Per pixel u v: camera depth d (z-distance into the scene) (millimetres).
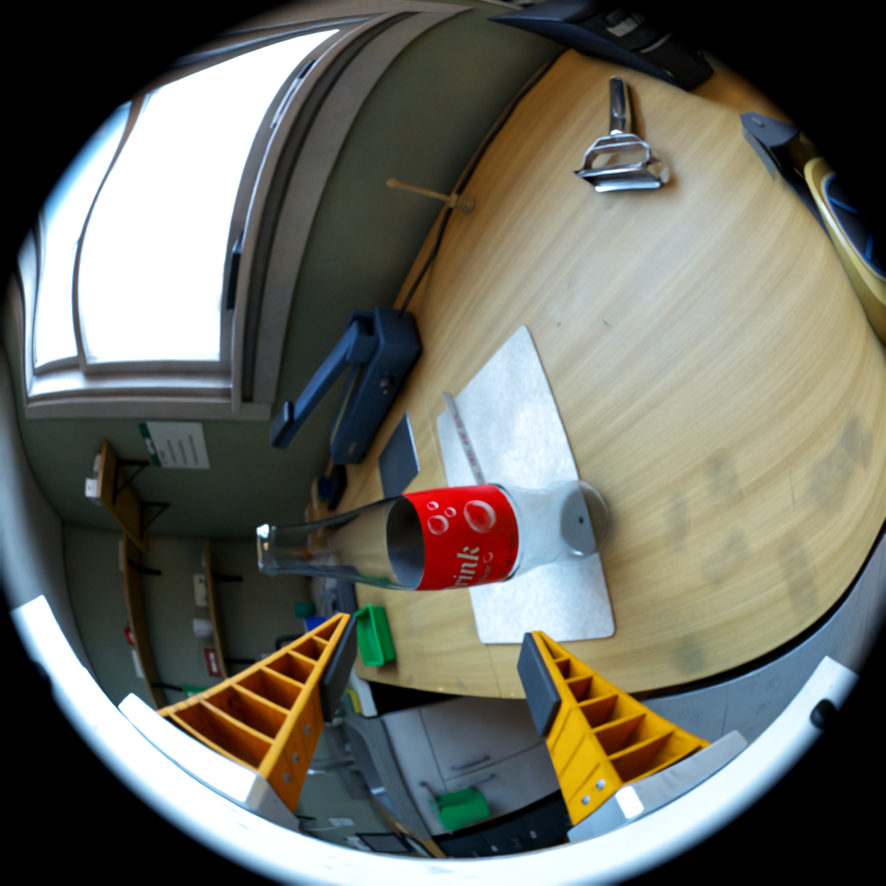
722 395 167
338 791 977
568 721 54
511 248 337
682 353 190
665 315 199
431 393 482
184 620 1155
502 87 300
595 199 237
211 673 1001
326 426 924
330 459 1031
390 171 413
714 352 170
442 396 456
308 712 50
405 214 486
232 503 1171
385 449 626
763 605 127
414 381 530
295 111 248
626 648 211
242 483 1067
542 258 299
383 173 414
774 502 134
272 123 269
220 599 1301
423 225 512
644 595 207
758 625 126
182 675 995
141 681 810
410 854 694
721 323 163
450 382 439
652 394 212
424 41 194
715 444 172
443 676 438
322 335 662
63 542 840
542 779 854
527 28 105
